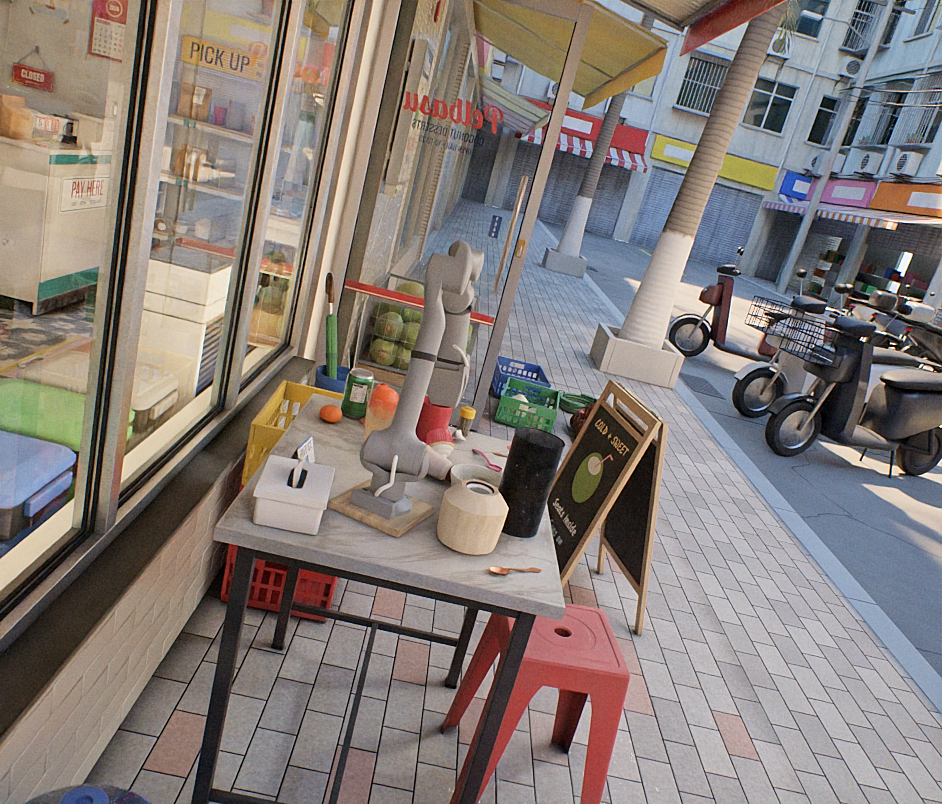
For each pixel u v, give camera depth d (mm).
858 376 5454
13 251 4278
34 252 4279
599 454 2810
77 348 4105
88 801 1174
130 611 1718
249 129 5283
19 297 4357
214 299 2678
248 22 5103
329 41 5134
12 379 2204
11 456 1790
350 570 1355
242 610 1423
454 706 2072
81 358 2465
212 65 5147
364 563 1351
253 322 4531
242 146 5344
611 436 2784
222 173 5106
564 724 2168
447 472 1732
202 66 5152
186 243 2883
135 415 2307
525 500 1545
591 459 2848
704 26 4758
